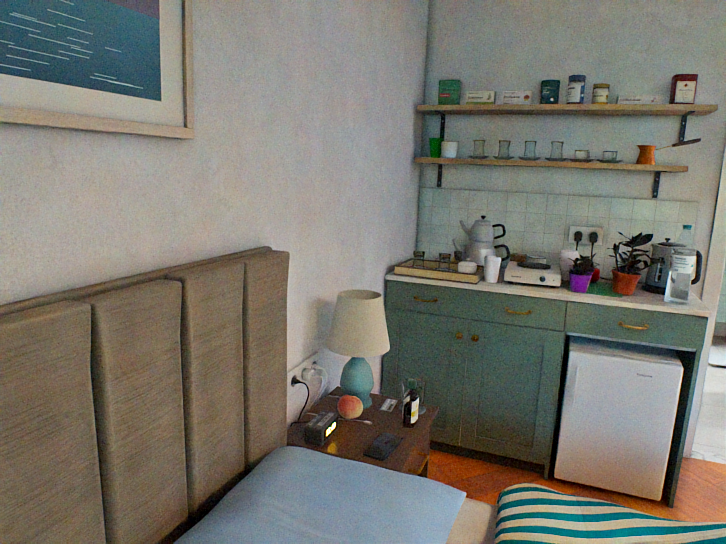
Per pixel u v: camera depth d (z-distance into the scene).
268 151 1.427
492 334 2.319
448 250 2.862
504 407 2.361
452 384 2.430
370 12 1.983
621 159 2.477
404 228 2.688
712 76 2.282
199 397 1.120
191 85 1.080
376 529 0.956
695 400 2.512
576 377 2.164
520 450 2.358
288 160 1.532
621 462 2.192
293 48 1.490
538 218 2.656
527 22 2.533
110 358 0.885
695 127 2.340
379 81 2.146
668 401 2.083
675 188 2.411
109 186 0.945
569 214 2.596
